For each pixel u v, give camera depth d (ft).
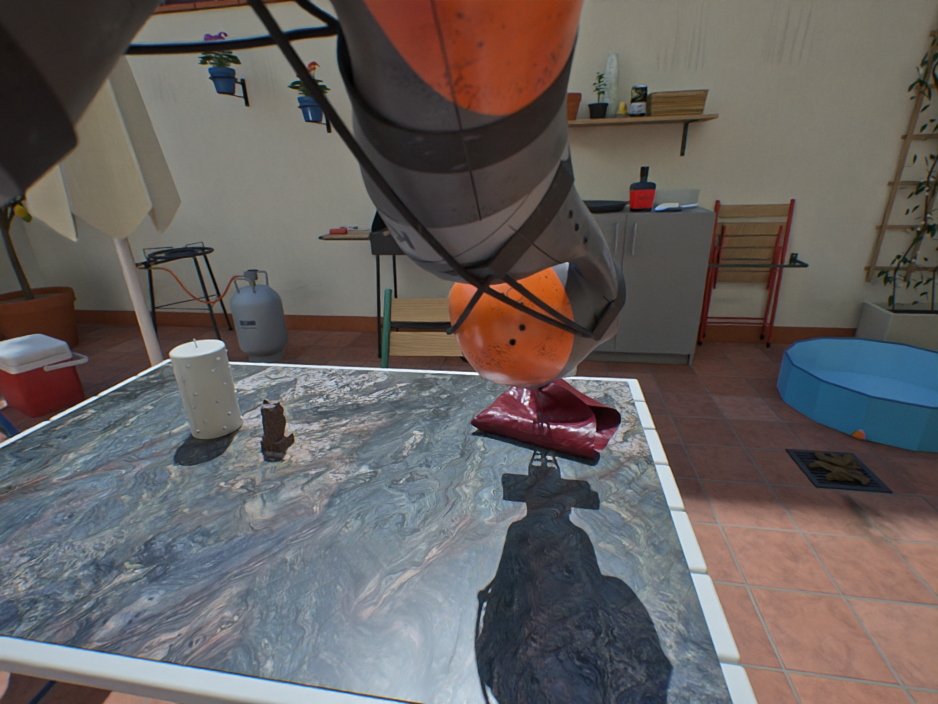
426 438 2.526
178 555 1.799
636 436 2.483
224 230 11.291
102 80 0.549
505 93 0.643
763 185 9.052
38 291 11.277
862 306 9.541
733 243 9.402
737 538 4.954
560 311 1.365
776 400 7.732
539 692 1.294
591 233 1.189
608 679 1.321
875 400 6.367
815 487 5.686
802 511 5.303
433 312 4.574
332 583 1.656
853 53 8.100
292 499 2.087
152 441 2.579
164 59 10.069
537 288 1.362
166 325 12.554
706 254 8.267
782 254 9.304
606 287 1.359
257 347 9.618
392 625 1.497
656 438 2.474
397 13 0.519
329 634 1.474
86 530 1.942
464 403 2.886
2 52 0.392
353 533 1.881
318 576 1.686
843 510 5.299
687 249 8.289
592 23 8.567
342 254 11.010
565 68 0.709
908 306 9.221
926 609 4.123
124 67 4.566
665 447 6.561
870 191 8.795
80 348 11.099
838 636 3.913
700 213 8.044
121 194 4.509
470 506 2.010
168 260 9.800
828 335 9.830
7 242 10.136
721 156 8.993
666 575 1.646
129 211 4.564
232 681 1.354
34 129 0.455
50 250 12.333
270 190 10.736
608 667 1.352
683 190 9.316
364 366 9.584
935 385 7.823
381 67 0.605
